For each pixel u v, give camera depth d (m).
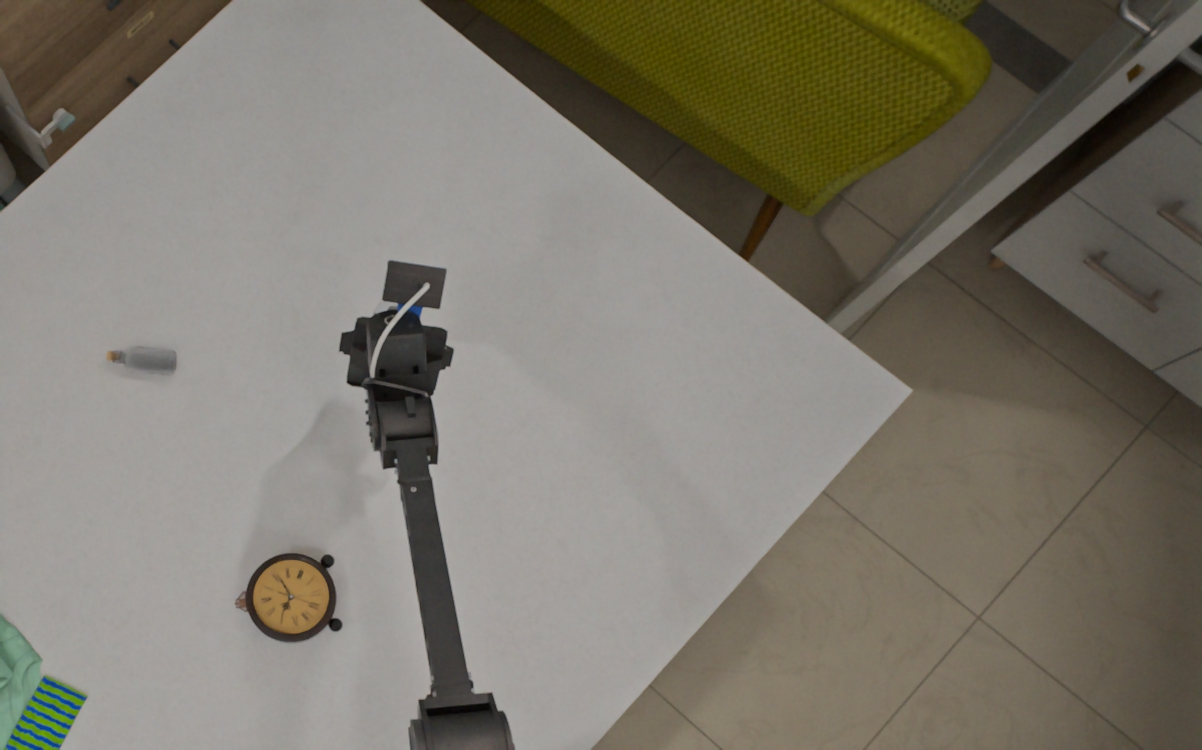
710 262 1.602
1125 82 1.439
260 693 1.465
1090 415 2.362
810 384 1.559
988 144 2.506
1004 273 2.436
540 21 2.160
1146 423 2.357
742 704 2.229
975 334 2.405
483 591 1.494
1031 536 2.304
